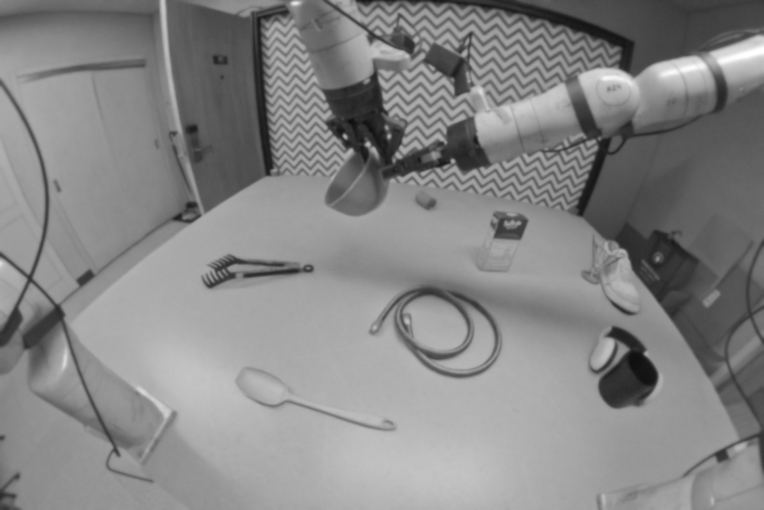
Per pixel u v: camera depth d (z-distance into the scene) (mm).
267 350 417
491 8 645
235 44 1334
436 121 984
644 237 1370
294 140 1167
